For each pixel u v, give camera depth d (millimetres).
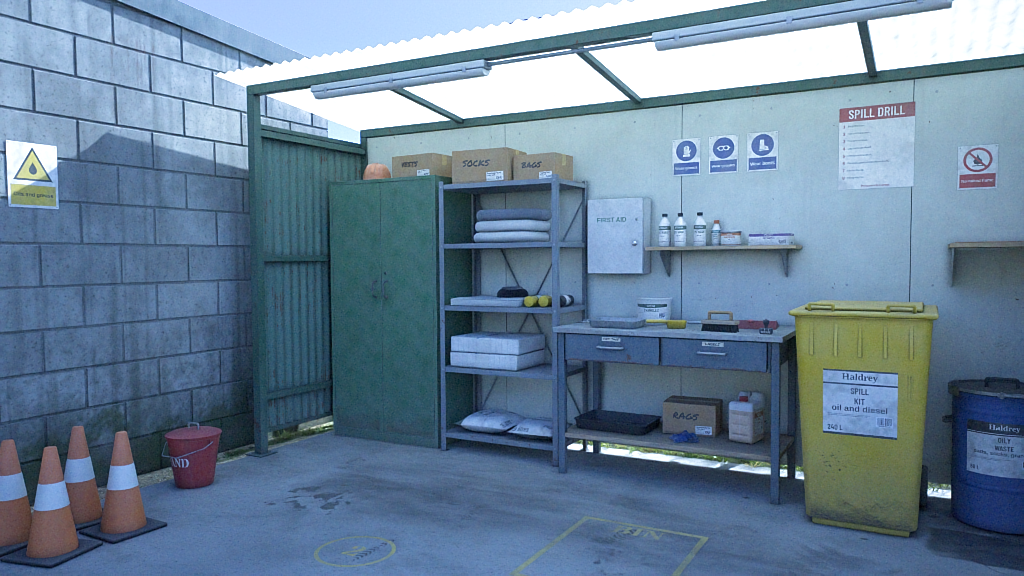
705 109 4548
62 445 4117
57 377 4087
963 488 3587
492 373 4801
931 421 4048
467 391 5360
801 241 4320
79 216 4183
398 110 5272
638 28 3585
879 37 3695
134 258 4464
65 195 4109
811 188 4283
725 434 4373
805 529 3527
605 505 3877
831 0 3181
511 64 4284
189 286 4796
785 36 3707
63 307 4108
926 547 3310
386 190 5161
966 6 3319
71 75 4136
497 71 4422
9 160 3858
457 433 4966
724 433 4398
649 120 4717
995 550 3278
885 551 3265
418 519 3689
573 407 5053
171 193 4673
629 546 3327
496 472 4485
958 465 3617
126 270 4422
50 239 4043
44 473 3262
